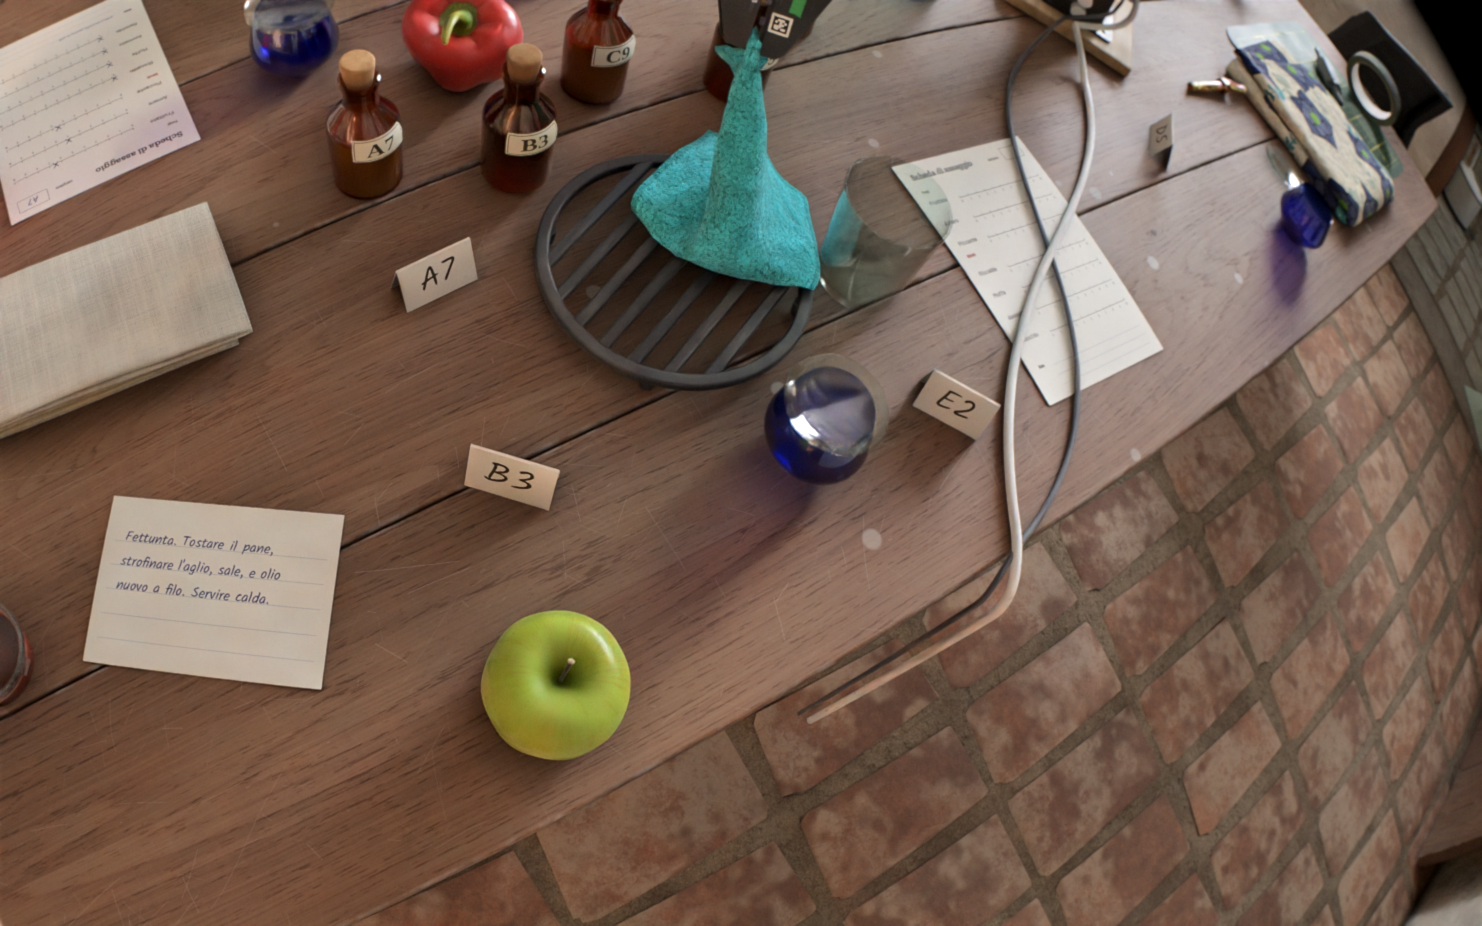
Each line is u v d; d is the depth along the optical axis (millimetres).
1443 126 1141
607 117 699
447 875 552
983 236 681
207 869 548
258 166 679
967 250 676
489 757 569
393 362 636
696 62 719
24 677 562
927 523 614
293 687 578
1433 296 1708
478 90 702
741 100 565
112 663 577
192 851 550
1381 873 1263
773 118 705
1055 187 701
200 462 615
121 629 583
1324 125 743
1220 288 687
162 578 593
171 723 570
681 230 639
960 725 1351
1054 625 1395
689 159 661
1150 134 734
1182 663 1380
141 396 627
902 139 706
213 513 605
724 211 600
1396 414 1561
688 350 623
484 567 600
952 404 621
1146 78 762
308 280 652
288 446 619
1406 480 1509
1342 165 725
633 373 618
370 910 544
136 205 669
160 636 583
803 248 641
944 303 662
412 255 659
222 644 583
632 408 632
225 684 577
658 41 724
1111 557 1426
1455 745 1332
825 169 692
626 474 618
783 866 1293
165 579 593
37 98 701
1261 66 769
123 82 704
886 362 646
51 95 702
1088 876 1285
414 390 631
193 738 568
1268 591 1419
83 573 594
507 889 1281
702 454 623
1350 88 820
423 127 691
